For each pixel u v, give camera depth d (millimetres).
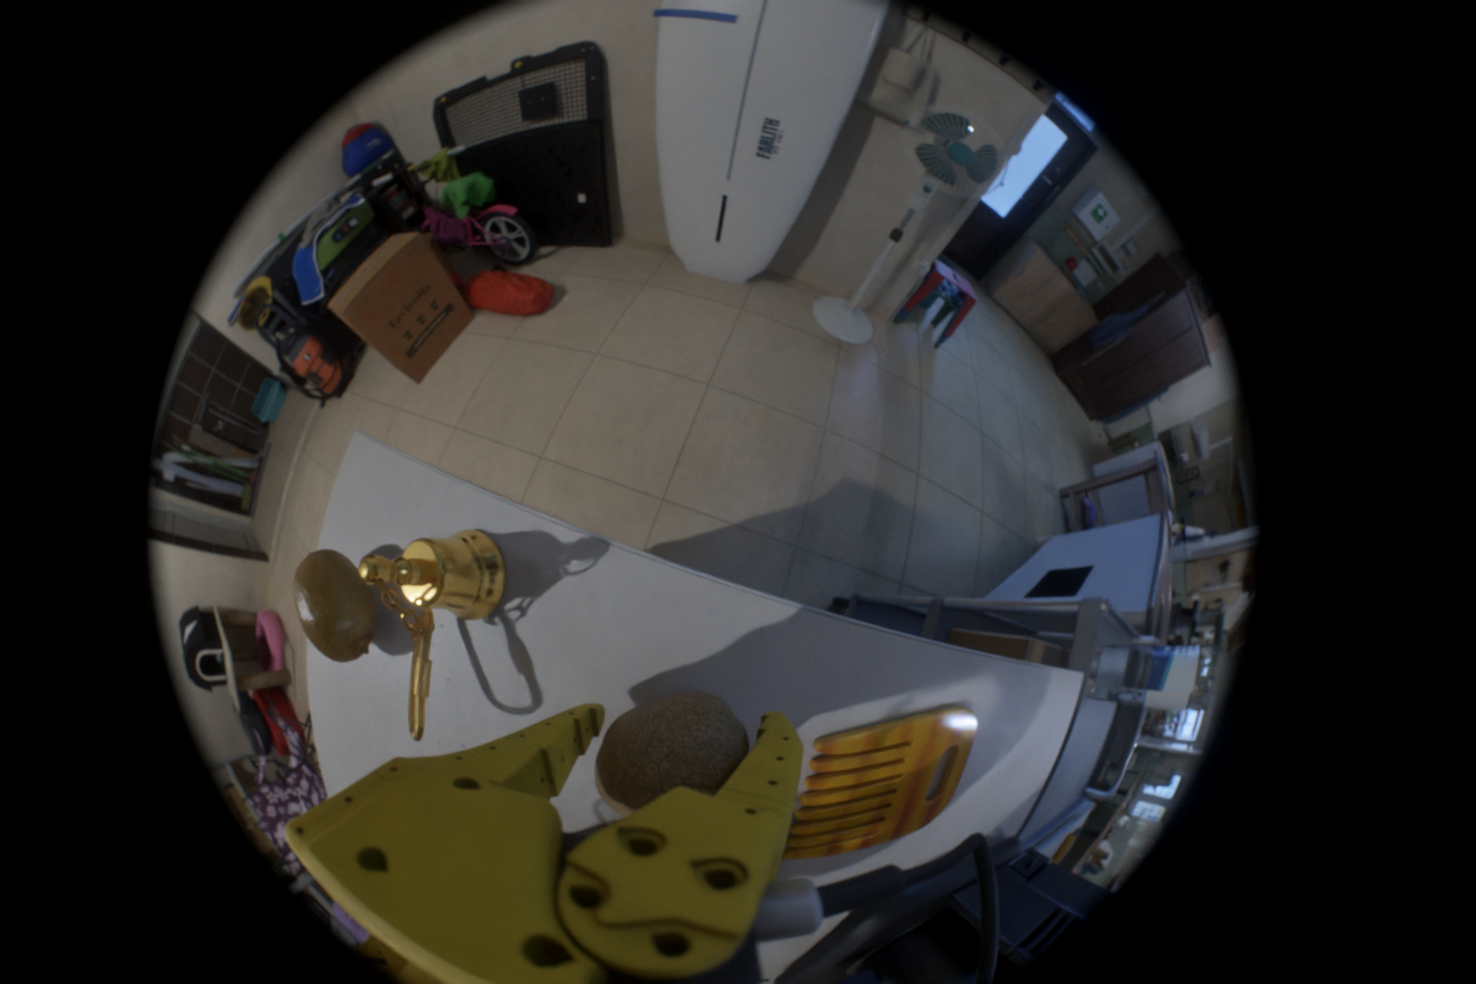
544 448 1033
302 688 632
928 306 1350
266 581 662
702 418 1100
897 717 111
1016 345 1526
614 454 1050
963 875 66
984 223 1104
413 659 81
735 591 116
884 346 1266
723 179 723
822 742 103
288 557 770
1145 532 376
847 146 518
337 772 64
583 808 93
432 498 111
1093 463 1471
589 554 114
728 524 1041
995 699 116
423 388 1034
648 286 1207
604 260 1230
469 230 901
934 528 1112
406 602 101
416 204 725
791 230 1023
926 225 700
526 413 1051
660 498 1037
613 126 584
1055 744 111
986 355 1401
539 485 1009
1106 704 174
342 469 107
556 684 104
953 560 1097
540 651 106
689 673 109
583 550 114
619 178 886
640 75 319
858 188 689
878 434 1160
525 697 101
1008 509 1185
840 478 1105
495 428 1031
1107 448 1628
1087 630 183
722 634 113
